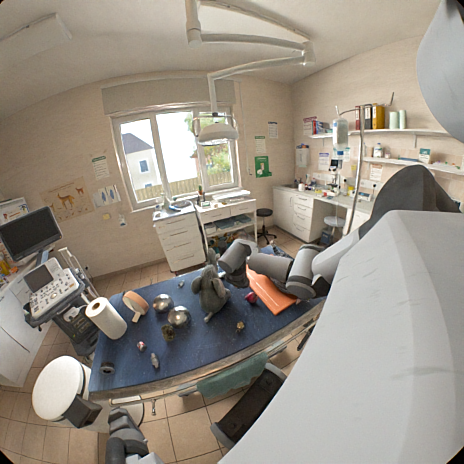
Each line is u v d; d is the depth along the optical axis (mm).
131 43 776
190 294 803
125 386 347
